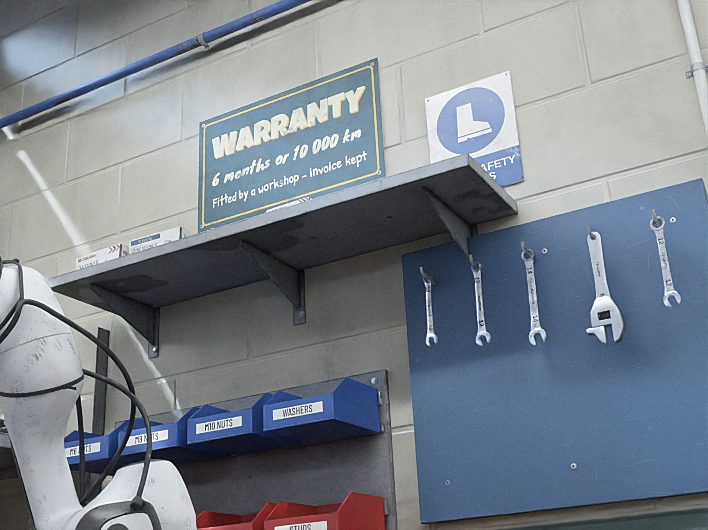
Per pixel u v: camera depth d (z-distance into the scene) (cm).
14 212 255.0
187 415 181.4
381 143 198.5
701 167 162.4
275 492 184.0
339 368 186.8
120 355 218.3
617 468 150.8
